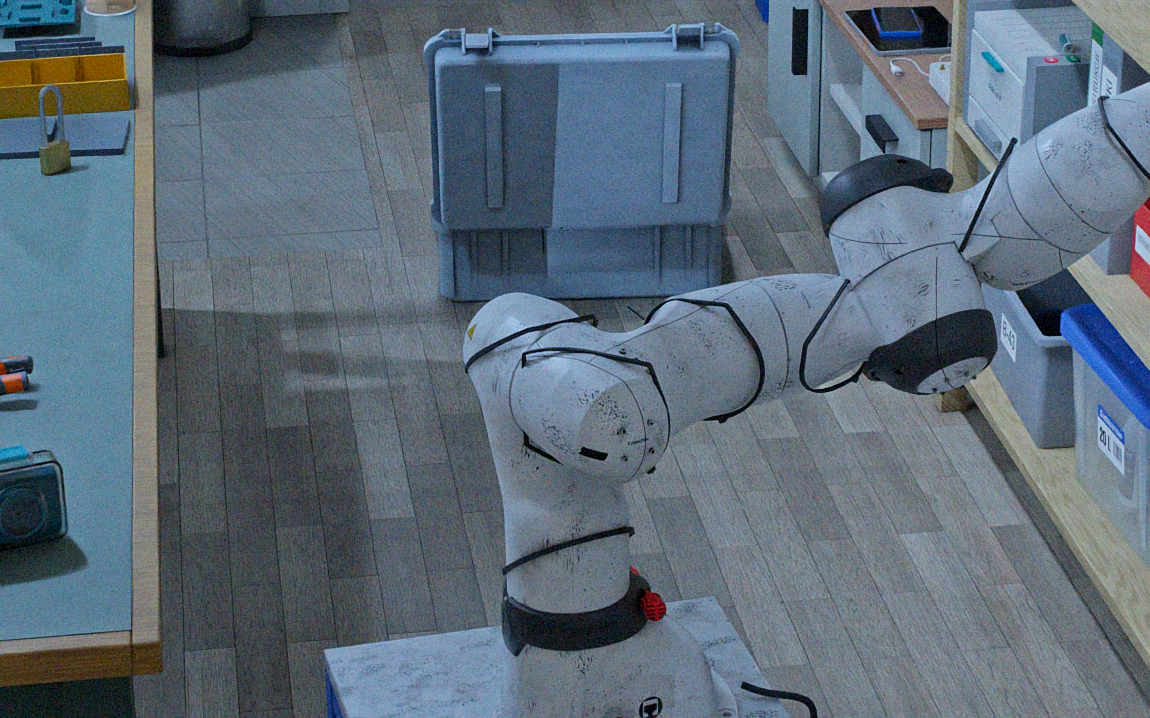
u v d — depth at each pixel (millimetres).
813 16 5249
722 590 4010
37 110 3648
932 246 2447
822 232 5283
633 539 4156
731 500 4269
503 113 4668
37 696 2450
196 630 3920
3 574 2505
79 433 2771
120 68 3763
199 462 4409
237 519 4229
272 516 4237
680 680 2509
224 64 6258
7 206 3352
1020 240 2430
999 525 4184
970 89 4256
